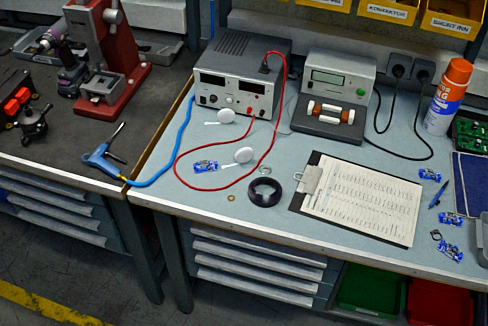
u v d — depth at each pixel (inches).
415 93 56.32
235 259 48.66
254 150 48.50
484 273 38.33
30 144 48.37
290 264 47.62
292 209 43.05
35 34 63.22
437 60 50.08
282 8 54.70
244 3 55.75
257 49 51.75
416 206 43.47
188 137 49.63
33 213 59.97
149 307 71.84
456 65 44.51
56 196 52.99
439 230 41.68
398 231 41.39
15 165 47.32
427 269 38.70
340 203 43.59
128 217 51.95
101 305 71.62
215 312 71.68
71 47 61.06
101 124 50.82
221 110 49.92
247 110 50.35
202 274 54.63
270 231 41.37
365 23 52.72
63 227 58.60
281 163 47.29
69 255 77.92
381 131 50.72
